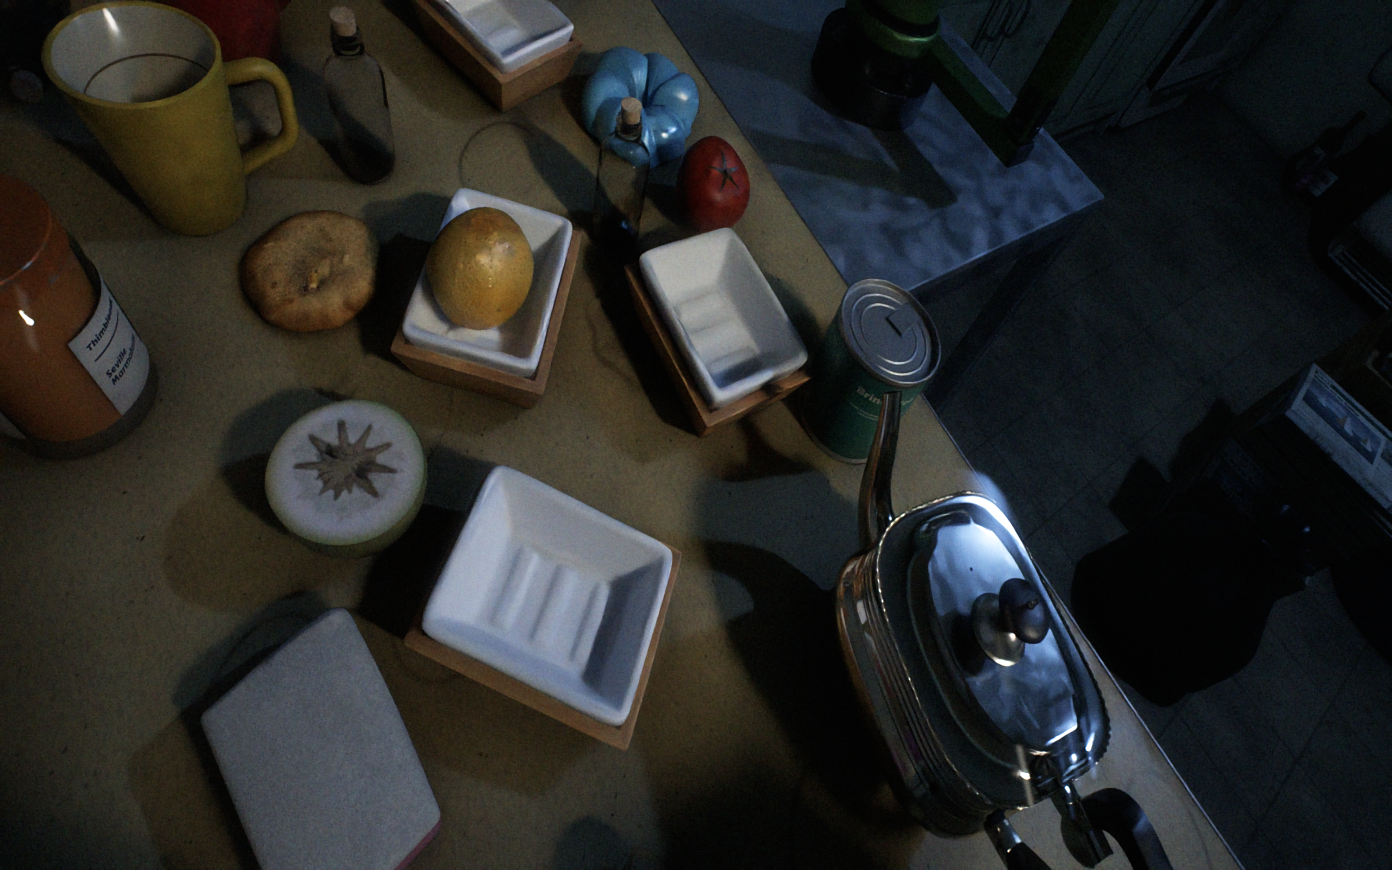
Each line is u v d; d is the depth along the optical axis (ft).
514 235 1.304
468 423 1.397
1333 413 4.796
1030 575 1.178
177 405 1.261
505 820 1.086
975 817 1.032
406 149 1.710
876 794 1.256
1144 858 0.868
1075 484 5.939
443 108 1.813
